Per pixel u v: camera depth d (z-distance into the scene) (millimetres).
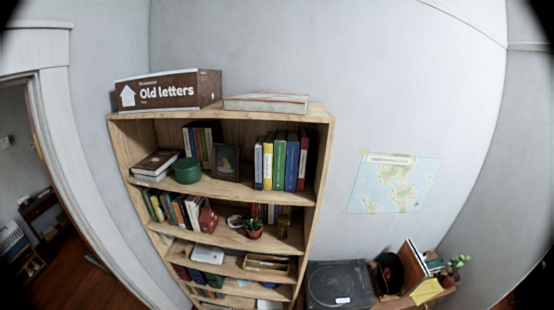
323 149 542
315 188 631
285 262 897
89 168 467
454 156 783
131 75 644
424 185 873
